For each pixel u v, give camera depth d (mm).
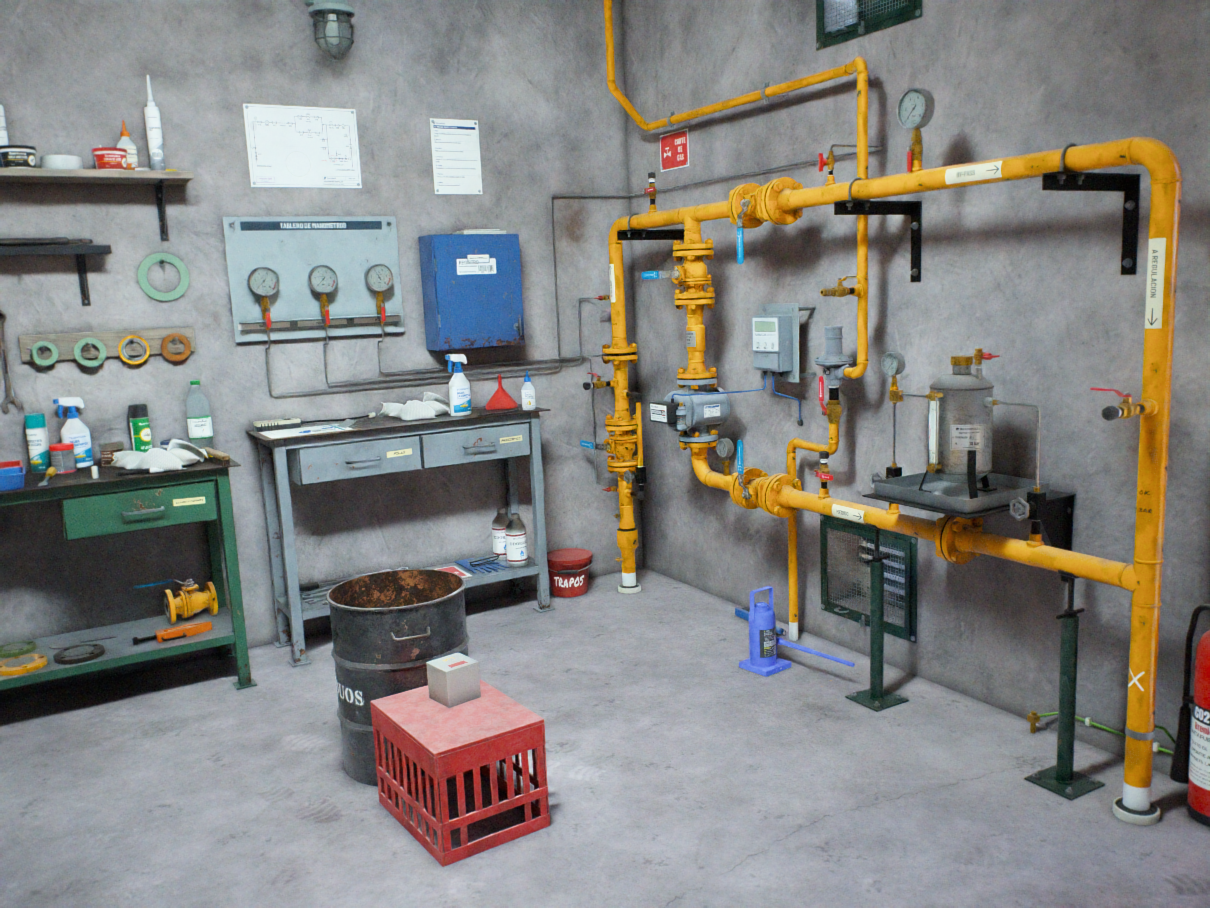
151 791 2858
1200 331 2487
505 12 4223
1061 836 2436
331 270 3890
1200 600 2569
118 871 2459
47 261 3494
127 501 3335
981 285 3026
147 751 3117
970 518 2625
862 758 2874
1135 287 2616
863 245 3200
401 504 4257
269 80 3787
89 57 3483
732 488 3674
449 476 4352
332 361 4036
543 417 4547
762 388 3763
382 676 2761
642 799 2697
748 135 3858
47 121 3444
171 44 3606
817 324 3658
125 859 2512
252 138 3779
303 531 4061
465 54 4158
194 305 3751
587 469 4697
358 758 2838
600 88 4489
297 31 3816
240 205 3789
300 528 4053
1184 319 2517
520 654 3812
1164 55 2480
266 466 3901
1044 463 2914
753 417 4043
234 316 3796
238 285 3789
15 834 2655
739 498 3664
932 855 2380
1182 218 2491
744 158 3895
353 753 2849
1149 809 2493
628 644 3869
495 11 4200
